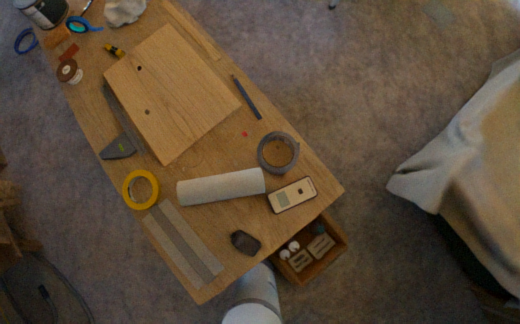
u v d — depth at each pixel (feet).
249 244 2.240
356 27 5.728
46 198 5.283
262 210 2.512
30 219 5.207
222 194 2.352
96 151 2.682
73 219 5.176
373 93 5.419
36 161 5.455
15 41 6.111
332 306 4.687
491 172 3.172
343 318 4.629
